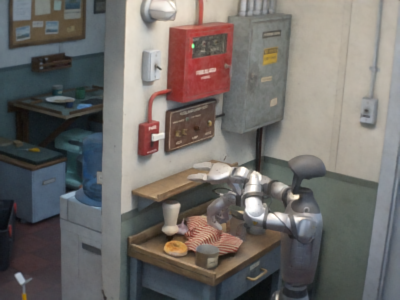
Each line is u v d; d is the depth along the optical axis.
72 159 6.151
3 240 4.476
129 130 2.782
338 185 3.519
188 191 3.204
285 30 3.406
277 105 3.490
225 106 3.288
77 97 5.909
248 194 2.602
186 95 2.898
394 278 3.492
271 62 3.354
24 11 5.682
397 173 3.345
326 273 3.656
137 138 2.833
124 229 2.882
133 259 2.926
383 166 3.356
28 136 5.923
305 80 3.504
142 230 2.976
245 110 3.247
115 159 2.800
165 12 2.650
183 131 3.037
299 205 2.694
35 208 5.246
